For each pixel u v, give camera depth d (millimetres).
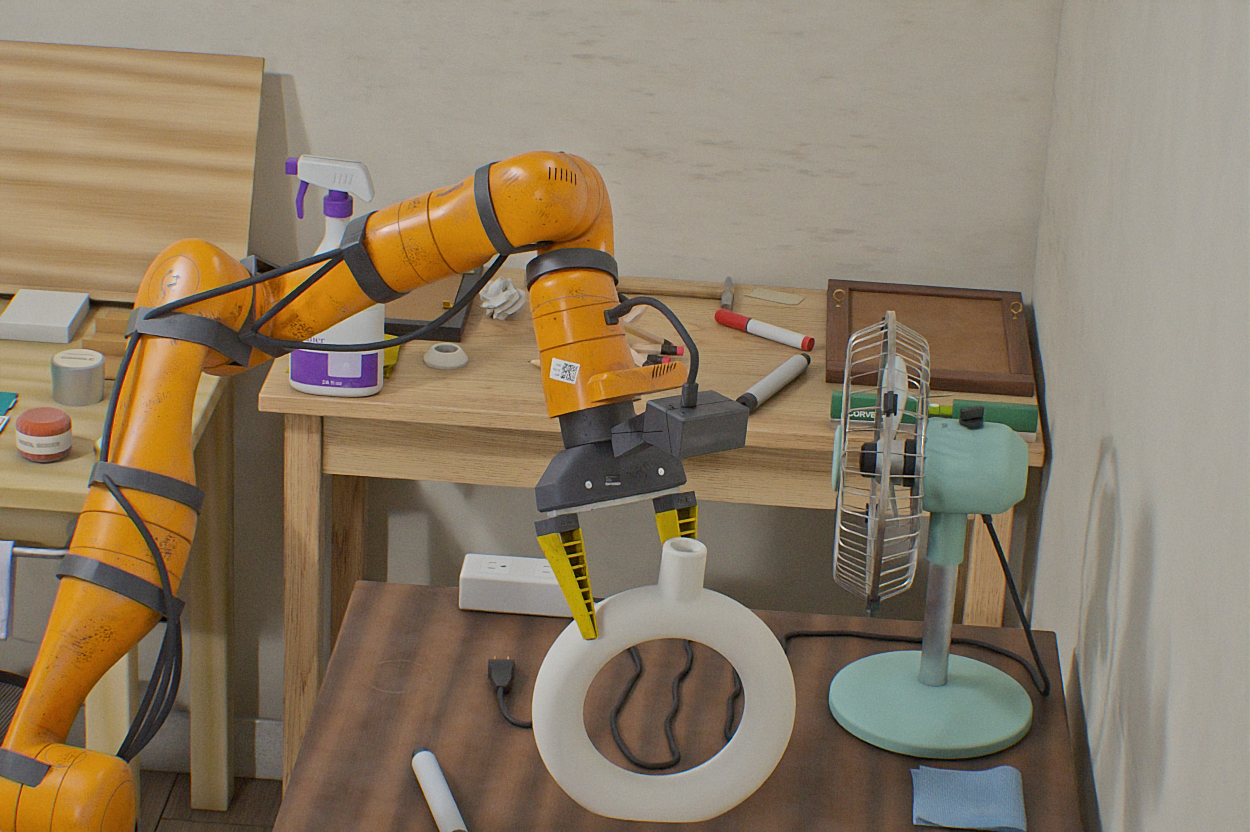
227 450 3925
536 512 4041
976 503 2786
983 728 2845
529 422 3474
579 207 2416
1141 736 2531
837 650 3017
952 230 3855
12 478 3292
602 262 2432
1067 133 3549
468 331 3689
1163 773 2386
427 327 2495
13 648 4171
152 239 3768
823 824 2711
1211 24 2411
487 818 2693
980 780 2783
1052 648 3043
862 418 3463
